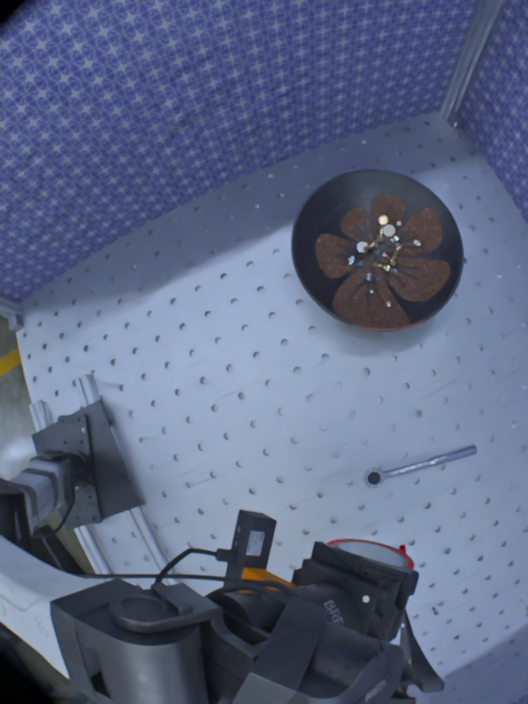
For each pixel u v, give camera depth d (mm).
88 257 709
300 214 623
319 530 630
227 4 341
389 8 431
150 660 124
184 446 653
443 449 652
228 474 646
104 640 124
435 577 613
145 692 119
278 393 668
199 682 141
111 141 473
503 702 546
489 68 565
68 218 570
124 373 672
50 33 250
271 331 685
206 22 357
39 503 354
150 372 673
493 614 595
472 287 698
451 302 693
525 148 607
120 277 702
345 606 240
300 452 652
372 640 160
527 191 668
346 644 156
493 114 637
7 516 253
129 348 680
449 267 626
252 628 173
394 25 471
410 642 306
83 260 708
